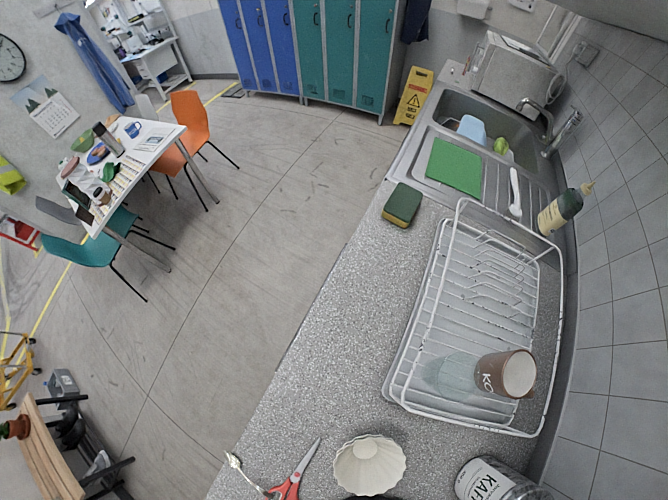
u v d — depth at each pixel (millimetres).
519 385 267
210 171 1811
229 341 1240
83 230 1453
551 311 402
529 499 146
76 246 912
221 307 1326
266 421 339
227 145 1950
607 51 319
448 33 1232
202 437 969
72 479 440
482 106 792
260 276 1411
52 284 1351
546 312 402
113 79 1061
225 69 2535
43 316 1198
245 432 327
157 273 1418
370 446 308
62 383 877
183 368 1151
